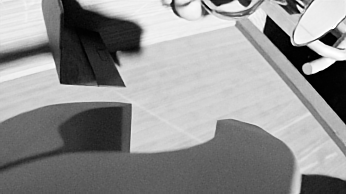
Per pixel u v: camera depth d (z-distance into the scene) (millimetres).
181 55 486
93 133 85
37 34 351
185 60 479
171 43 503
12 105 366
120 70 440
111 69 348
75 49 334
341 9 226
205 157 52
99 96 401
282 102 454
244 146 61
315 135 420
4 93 376
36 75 406
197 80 453
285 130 417
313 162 387
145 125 382
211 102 428
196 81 452
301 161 385
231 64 493
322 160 392
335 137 412
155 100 413
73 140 72
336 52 419
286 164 52
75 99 390
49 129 57
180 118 399
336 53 420
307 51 3255
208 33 541
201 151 54
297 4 182
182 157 51
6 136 50
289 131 417
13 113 359
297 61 3404
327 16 237
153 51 481
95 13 371
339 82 3783
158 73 449
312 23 244
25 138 51
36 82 398
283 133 412
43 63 402
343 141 400
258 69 497
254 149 59
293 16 190
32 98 379
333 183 370
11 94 377
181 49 496
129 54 467
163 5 423
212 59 493
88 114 80
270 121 423
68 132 67
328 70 3520
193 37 525
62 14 204
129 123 124
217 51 510
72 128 70
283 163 53
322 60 471
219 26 553
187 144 374
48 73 412
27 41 352
